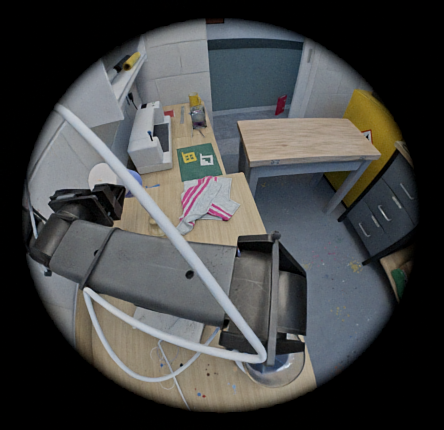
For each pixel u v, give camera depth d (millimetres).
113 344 389
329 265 1356
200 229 566
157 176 924
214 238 547
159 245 146
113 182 350
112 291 128
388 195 1012
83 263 139
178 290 122
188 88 1362
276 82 2420
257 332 111
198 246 139
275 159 967
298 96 1681
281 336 152
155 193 660
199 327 399
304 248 1448
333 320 1132
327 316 1151
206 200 611
